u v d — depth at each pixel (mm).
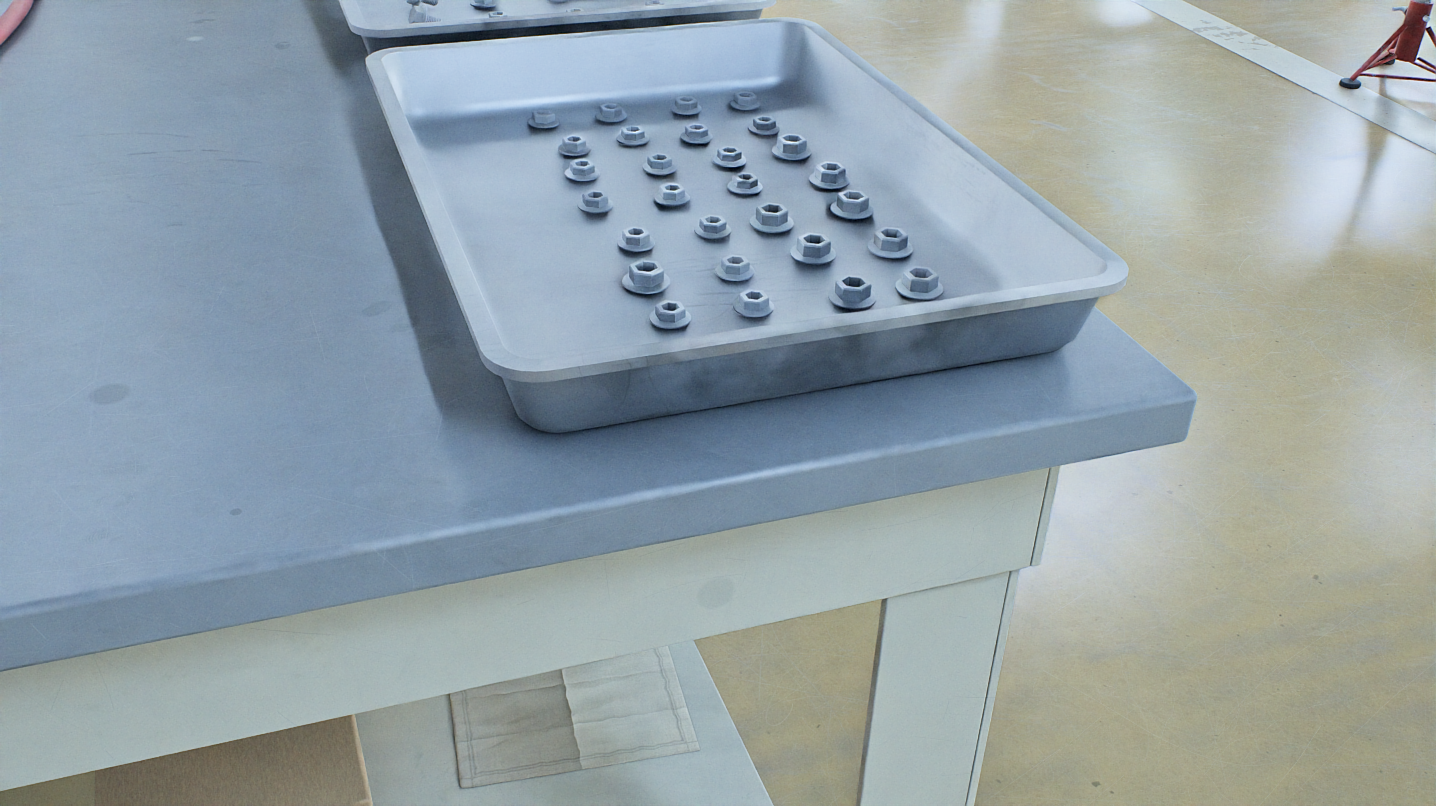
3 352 481
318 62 742
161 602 384
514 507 414
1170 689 1386
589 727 1002
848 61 665
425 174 535
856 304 518
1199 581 1531
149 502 411
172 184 604
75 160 623
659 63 699
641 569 477
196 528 401
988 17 3288
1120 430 477
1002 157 2554
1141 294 2108
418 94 665
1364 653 1440
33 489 415
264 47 760
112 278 529
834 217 590
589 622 482
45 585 378
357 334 498
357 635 451
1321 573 1549
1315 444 1771
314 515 408
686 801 948
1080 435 472
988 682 585
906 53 3045
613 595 479
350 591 403
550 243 561
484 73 672
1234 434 1785
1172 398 479
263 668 445
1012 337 483
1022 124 2700
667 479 428
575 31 723
